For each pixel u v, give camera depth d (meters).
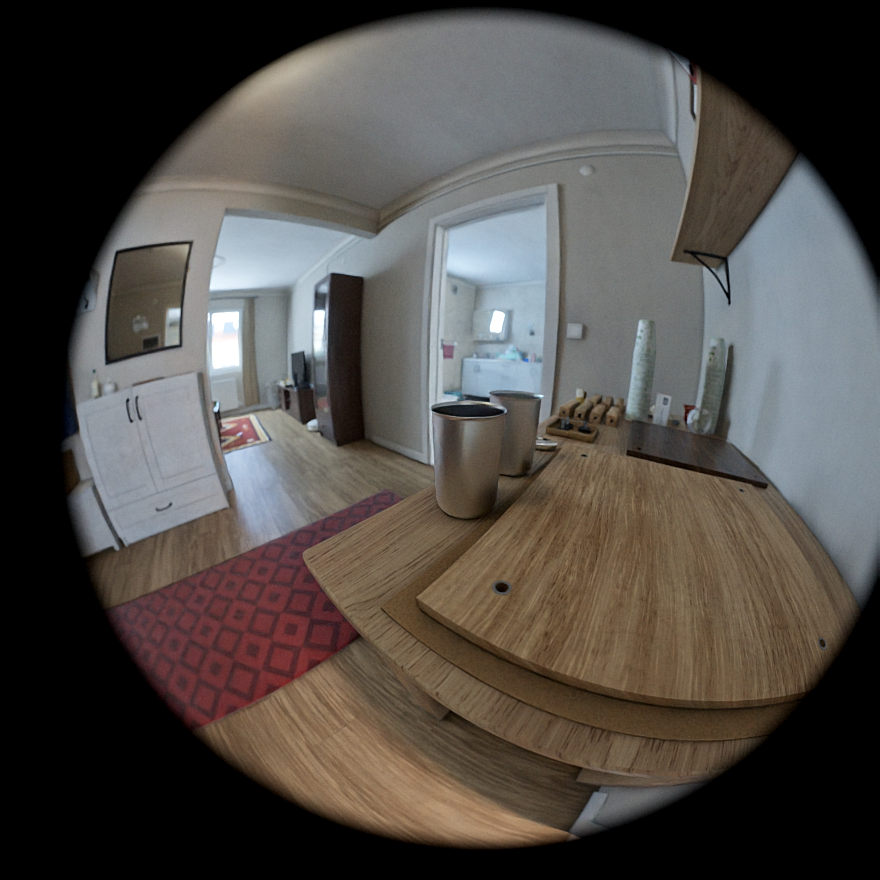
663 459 0.387
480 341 5.107
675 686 0.053
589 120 0.556
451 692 0.082
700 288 0.772
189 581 0.448
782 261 0.174
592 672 0.077
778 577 0.082
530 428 0.323
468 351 5.138
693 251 0.521
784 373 0.250
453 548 0.199
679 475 0.295
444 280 1.735
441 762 0.222
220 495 0.995
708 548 0.148
